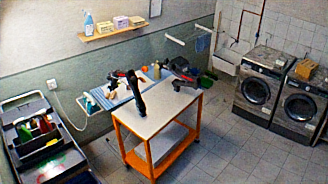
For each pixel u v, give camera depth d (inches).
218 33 152.94
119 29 79.92
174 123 93.53
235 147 99.26
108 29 75.00
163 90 83.78
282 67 105.27
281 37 130.71
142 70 93.80
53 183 29.23
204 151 93.17
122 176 67.21
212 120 116.14
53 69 60.32
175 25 119.09
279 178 82.84
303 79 101.44
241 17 140.95
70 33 65.41
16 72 47.01
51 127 40.36
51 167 32.62
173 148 81.43
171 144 80.81
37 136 37.90
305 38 123.58
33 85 52.99
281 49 131.71
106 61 82.57
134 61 97.46
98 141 79.96
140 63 101.32
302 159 95.31
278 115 109.58
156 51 110.06
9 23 44.07
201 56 151.20
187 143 87.93
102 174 64.33
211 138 102.58
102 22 75.67
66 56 64.95
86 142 75.34
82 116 73.47
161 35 110.88
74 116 69.71
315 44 121.12
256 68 111.93
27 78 50.84
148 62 106.31
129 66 95.10
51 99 59.83
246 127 115.12
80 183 35.85
